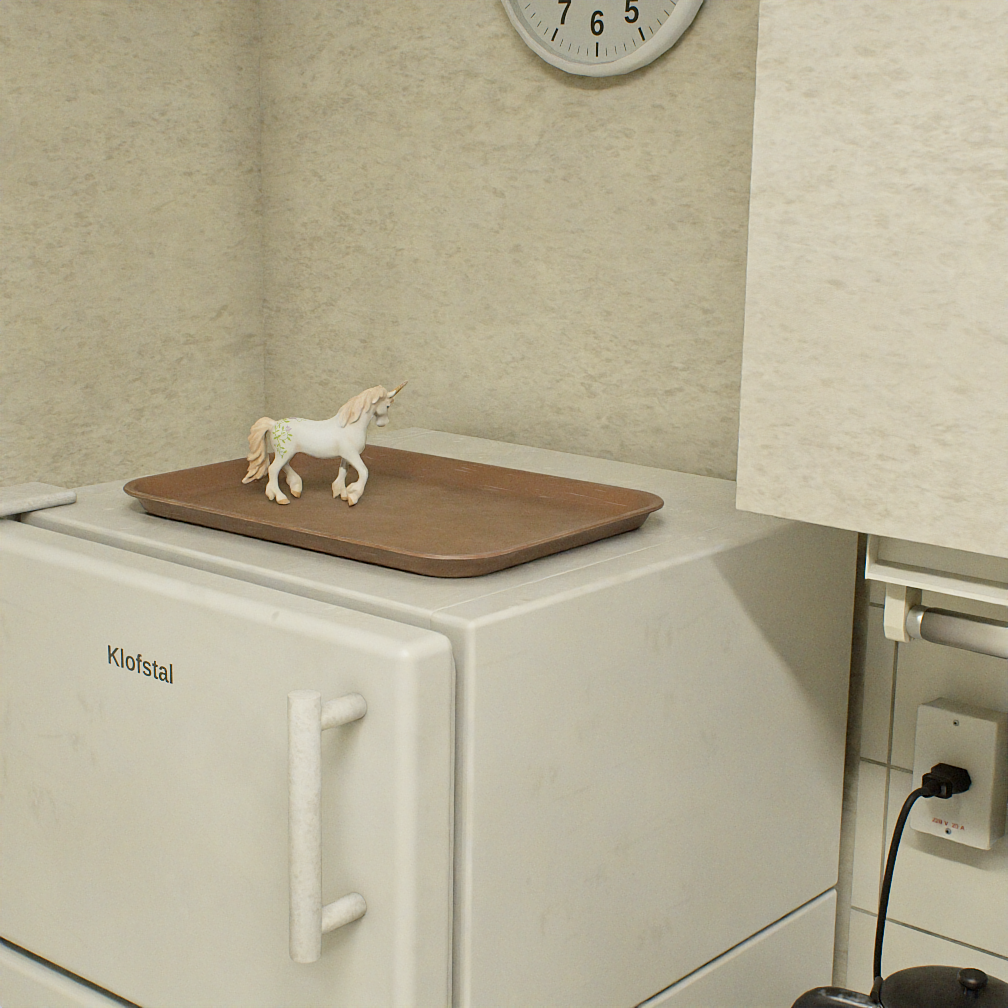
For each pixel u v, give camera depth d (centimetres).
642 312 180.6
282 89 208.1
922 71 121.2
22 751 150.8
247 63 208.4
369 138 200.6
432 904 126.1
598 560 142.0
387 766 122.8
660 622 142.4
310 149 206.7
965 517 124.3
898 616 133.5
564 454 184.2
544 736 133.0
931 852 168.5
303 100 206.2
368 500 160.1
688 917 152.5
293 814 120.5
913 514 126.8
